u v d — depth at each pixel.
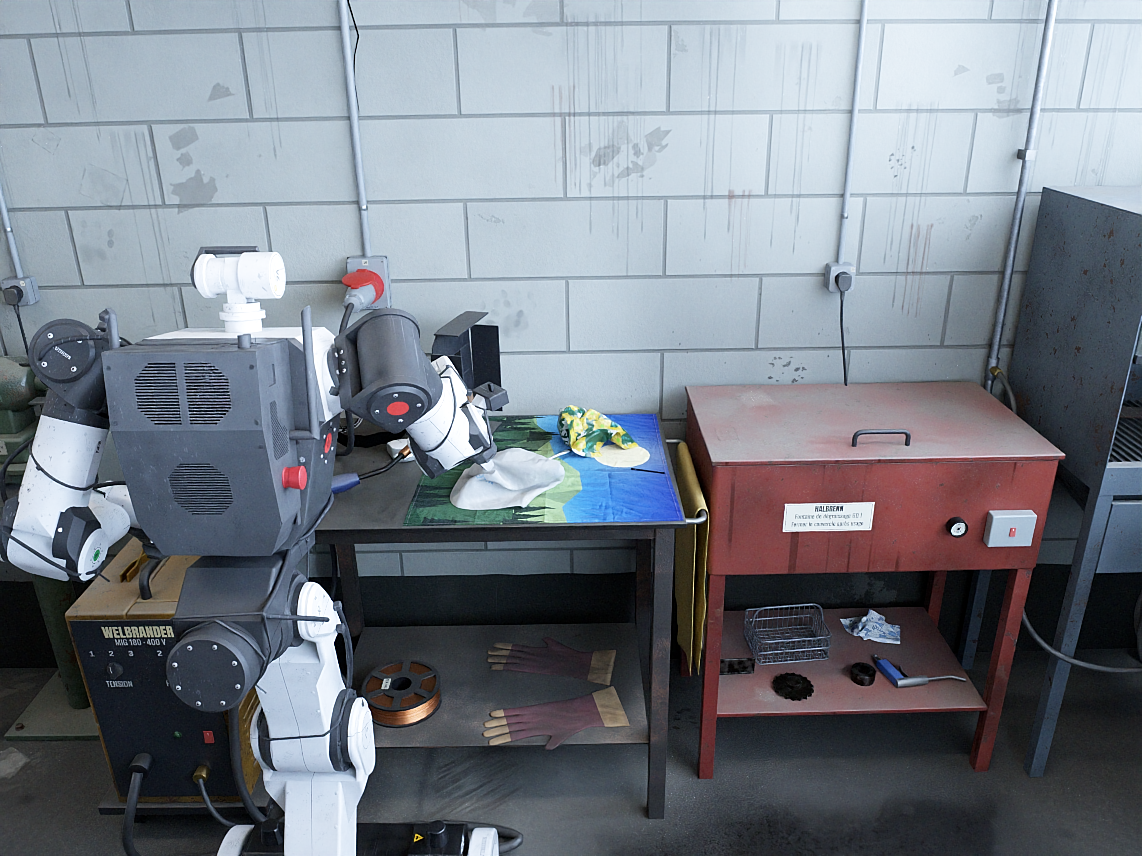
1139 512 1.955
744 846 2.078
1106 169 2.178
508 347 2.338
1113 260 1.871
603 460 2.071
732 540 1.994
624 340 2.335
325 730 1.504
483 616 2.662
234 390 1.095
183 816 2.176
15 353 2.327
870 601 2.660
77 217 2.192
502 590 2.628
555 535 1.852
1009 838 2.083
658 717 2.034
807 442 1.995
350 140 2.131
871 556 2.015
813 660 2.380
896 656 2.393
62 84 2.072
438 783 2.273
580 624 2.526
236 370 1.089
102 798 2.230
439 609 2.651
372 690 2.196
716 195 2.193
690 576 2.048
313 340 1.247
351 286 2.089
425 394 1.220
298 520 1.240
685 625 2.133
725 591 2.639
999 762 2.309
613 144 2.143
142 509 1.163
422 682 2.223
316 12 2.021
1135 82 2.100
